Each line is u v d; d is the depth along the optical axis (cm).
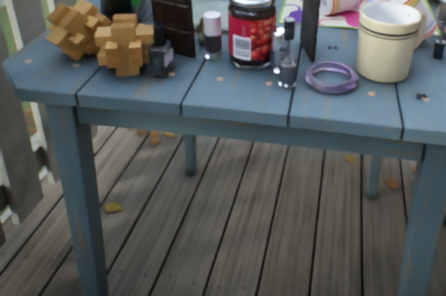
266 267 122.1
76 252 84.3
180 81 65.2
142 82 64.8
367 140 65.9
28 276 119.9
